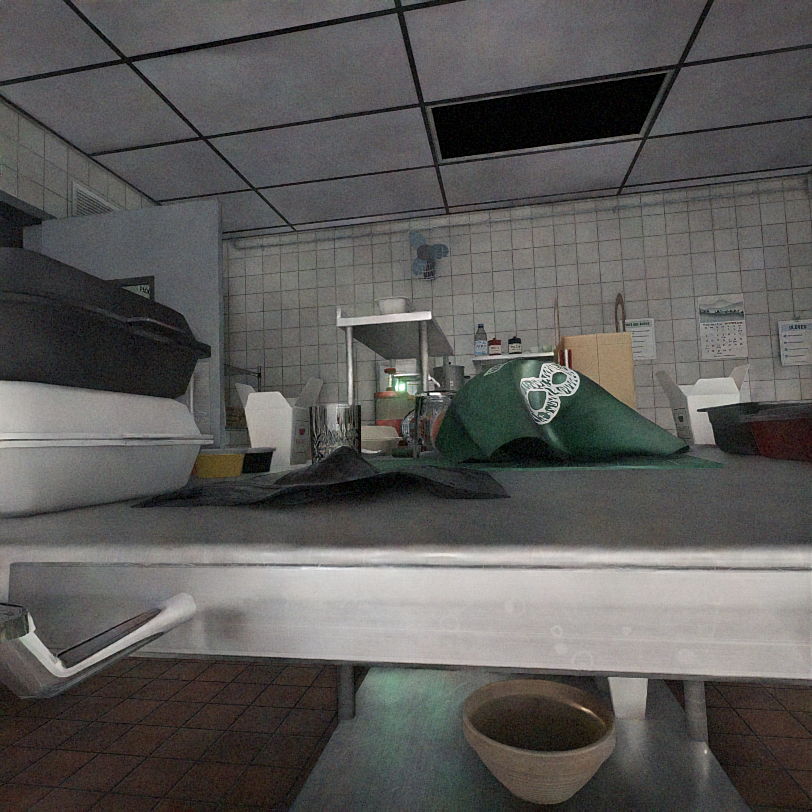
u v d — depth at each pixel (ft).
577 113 9.293
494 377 2.065
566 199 12.588
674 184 12.022
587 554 0.524
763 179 11.910
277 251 13.977
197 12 6.816
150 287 8.432
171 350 1.291
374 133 9.615
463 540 0.568
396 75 8.121
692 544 0.514
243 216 12.896
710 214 12.070
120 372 1.132
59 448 0.942
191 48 7.411
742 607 0.484
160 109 8.730
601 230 12.490
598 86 8.592
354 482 0.993
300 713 5.789
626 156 10.726
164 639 0.586
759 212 11.884
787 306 11.662
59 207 9.328
